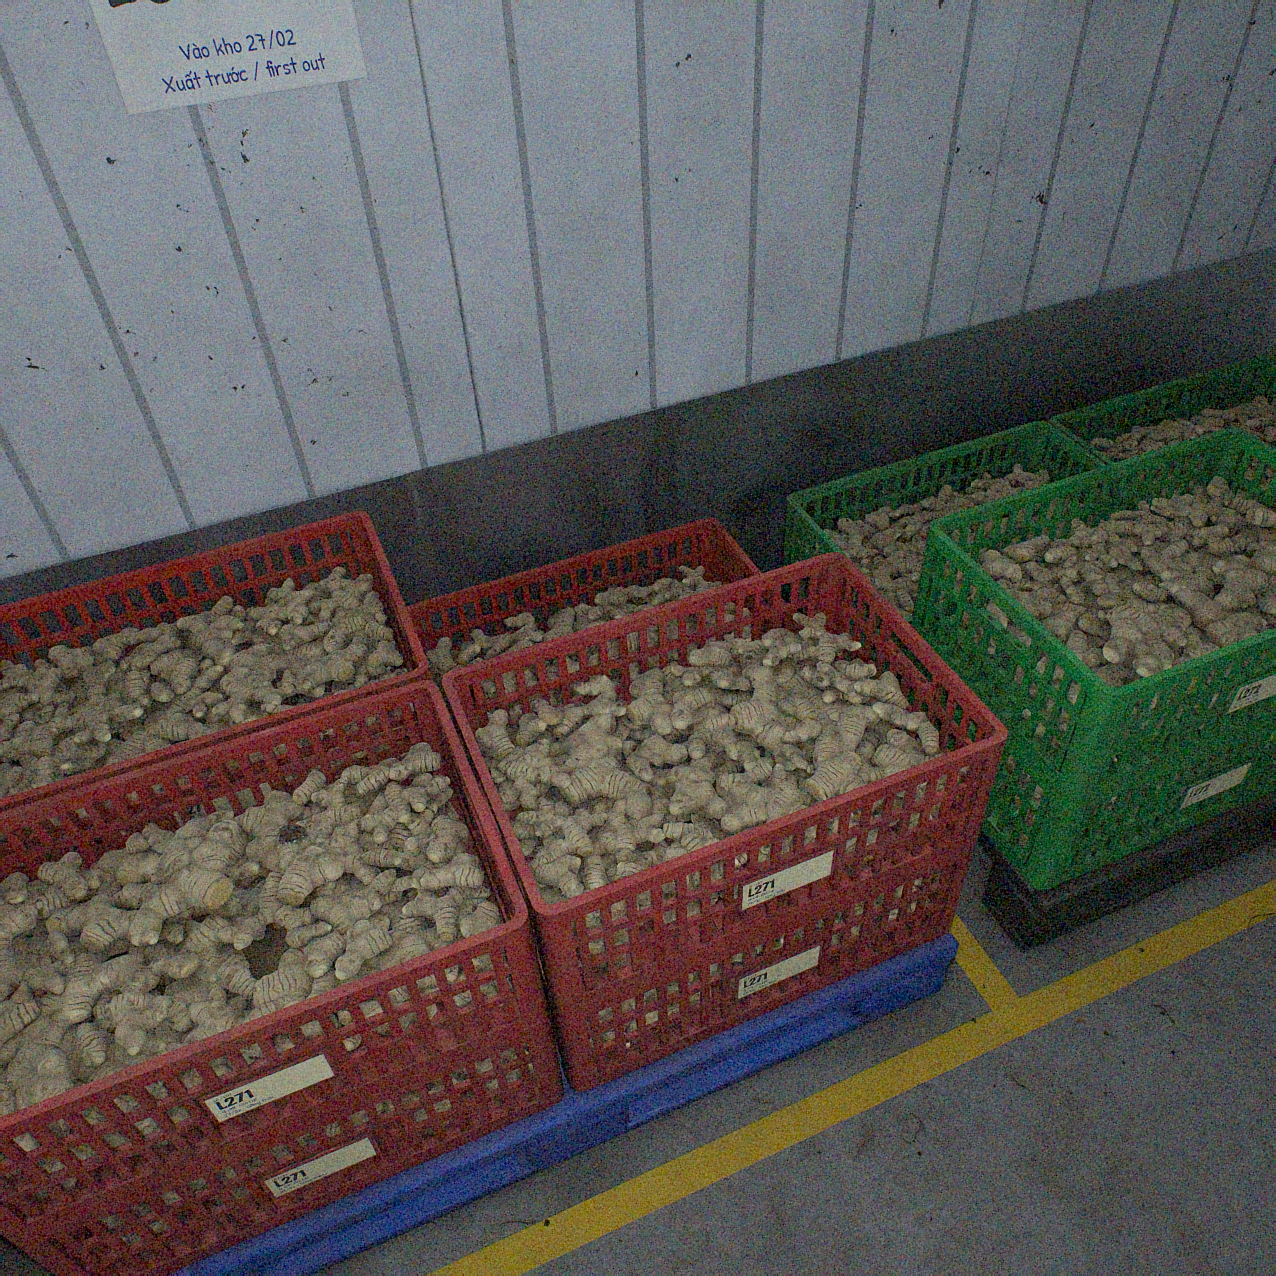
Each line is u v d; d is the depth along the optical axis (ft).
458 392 5.650
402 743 5.001
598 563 6.223
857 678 4.766
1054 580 5.226
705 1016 4.594
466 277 5.271
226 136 4.471
